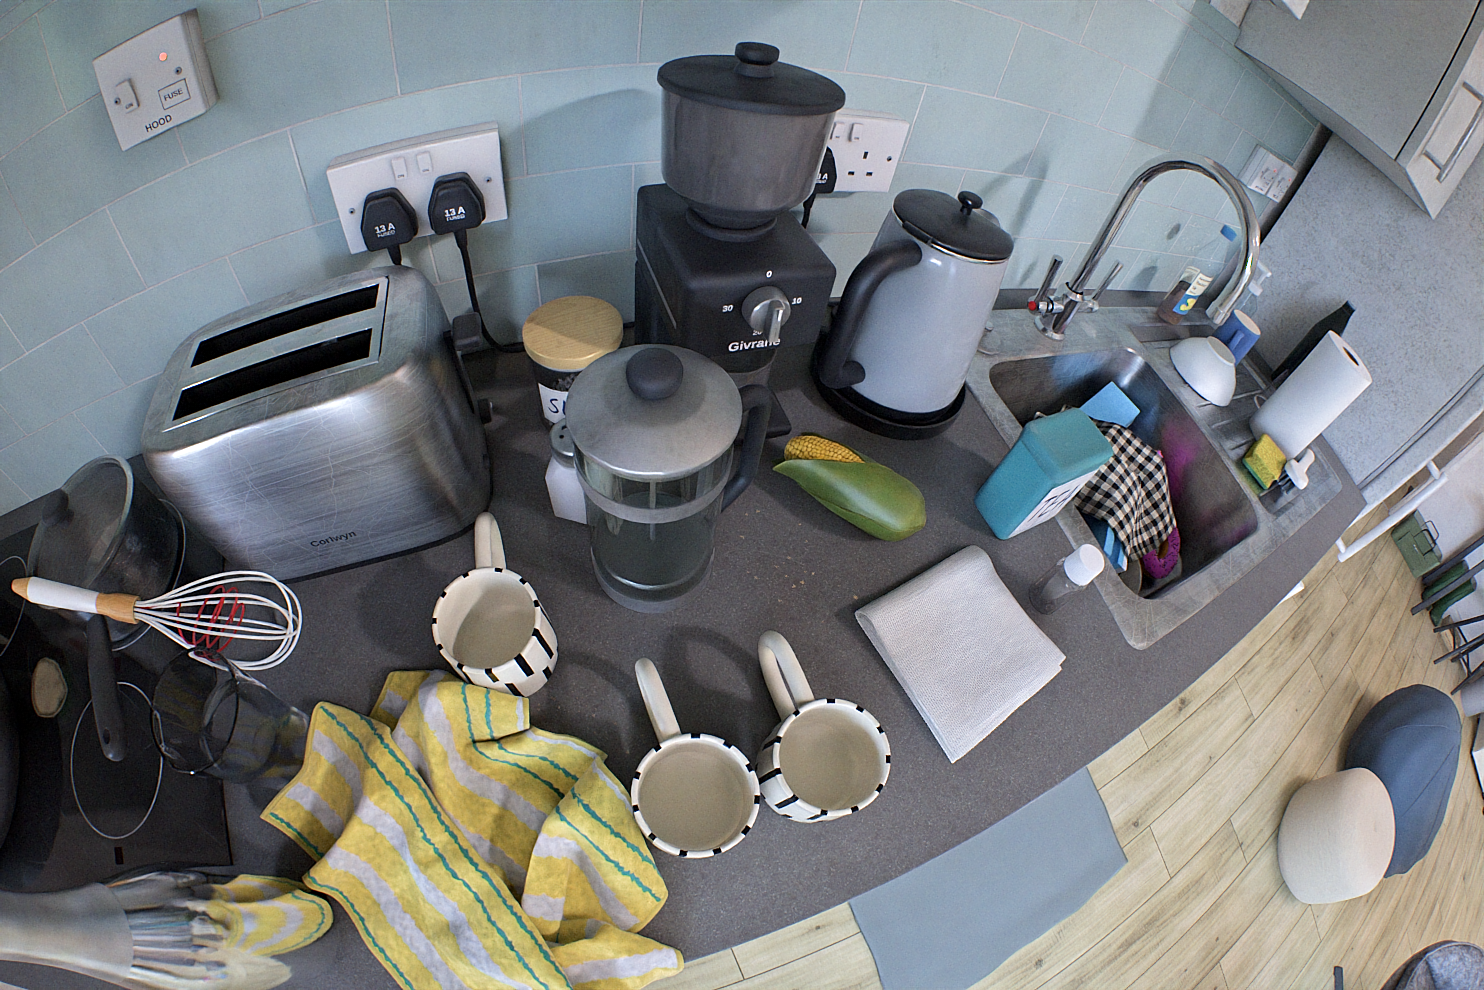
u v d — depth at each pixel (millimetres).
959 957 1025
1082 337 780
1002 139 564
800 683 375
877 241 495
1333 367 580
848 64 443
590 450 301
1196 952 1011
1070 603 519
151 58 169
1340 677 1579
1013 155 589
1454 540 1842
